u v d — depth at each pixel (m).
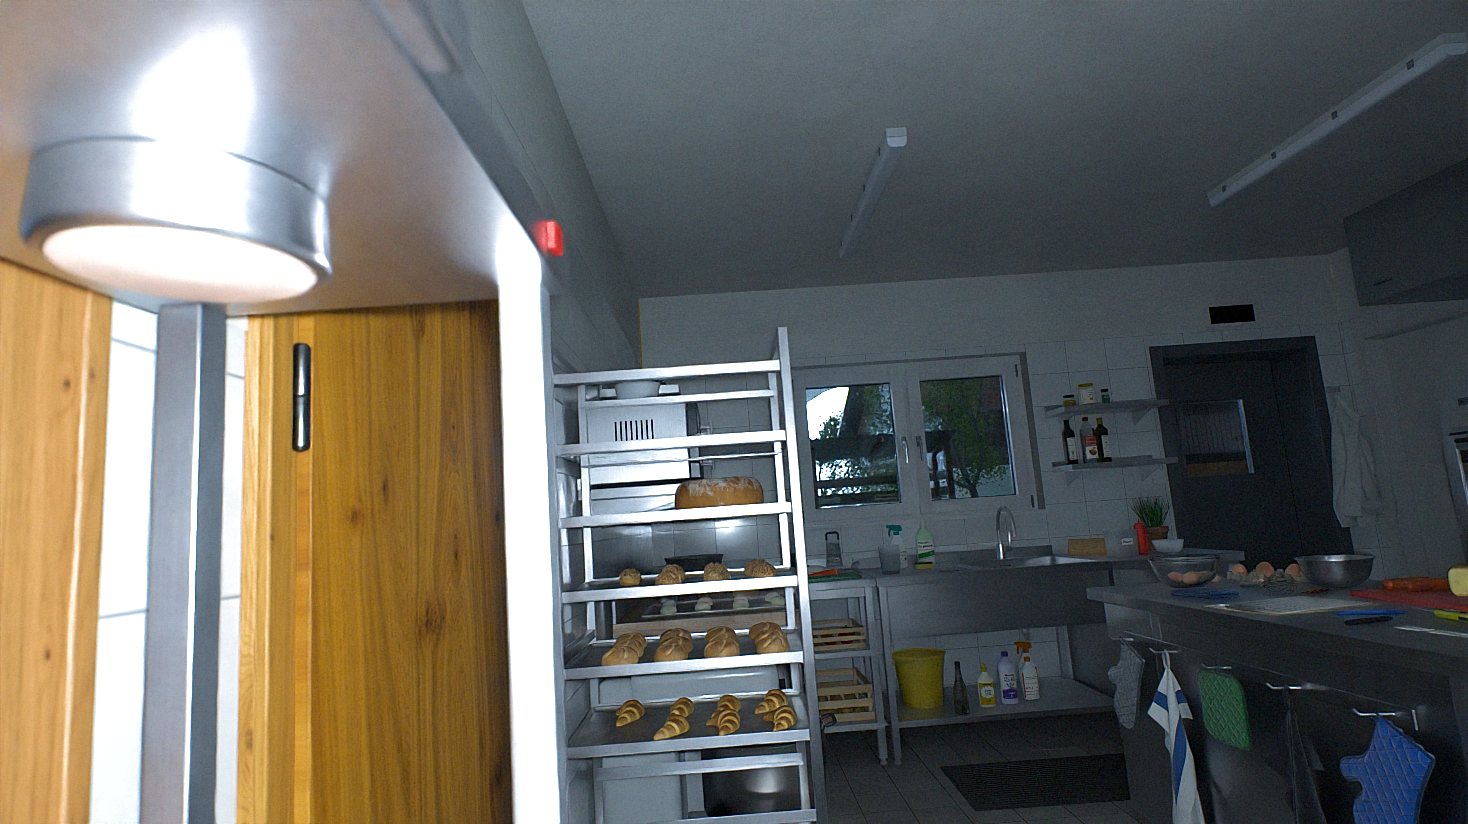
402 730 0.907
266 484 0.682
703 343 4.616
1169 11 2.227
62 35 0.254
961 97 2.616
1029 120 2.808
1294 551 4.778
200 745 0.499
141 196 0.314
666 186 3.140
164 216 0.317
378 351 0.912
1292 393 4.776
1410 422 4.386
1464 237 2.898
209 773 0.506
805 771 2.109
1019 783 3.275
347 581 0.800
